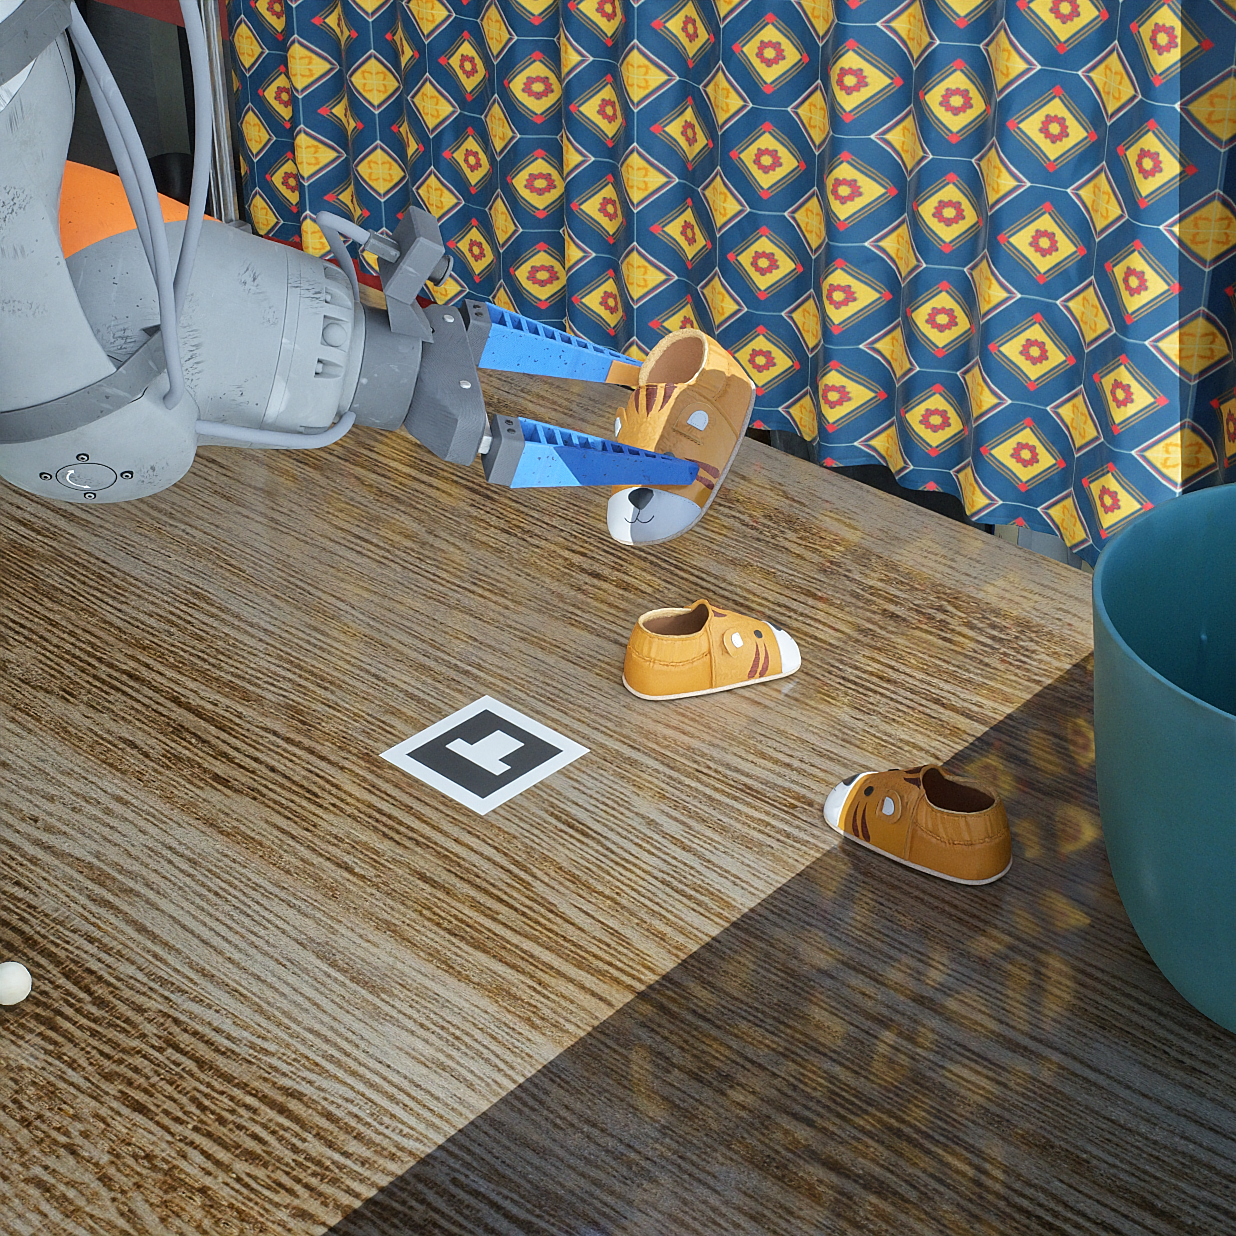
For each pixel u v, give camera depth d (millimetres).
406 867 1449
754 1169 1225
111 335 1088
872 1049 1304
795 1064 1294
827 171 1789
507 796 1511
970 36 1669
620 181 1952
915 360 1808
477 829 1482
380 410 1187
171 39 4225
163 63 4269
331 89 2190
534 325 1280
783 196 1849
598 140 1956
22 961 1375
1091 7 1591
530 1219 1197
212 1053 1305
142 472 1115
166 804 1507
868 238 1800
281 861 1455
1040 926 1394
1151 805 1228
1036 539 2226
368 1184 1219
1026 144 1657
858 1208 1201
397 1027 1322
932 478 1855
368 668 1644
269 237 3522
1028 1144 1239
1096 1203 1203
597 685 1623
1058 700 1602
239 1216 1200
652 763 1542
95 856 1461
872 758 1545
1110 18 1583
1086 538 1756
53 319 1035
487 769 1537
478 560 1772
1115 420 1683
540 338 1266
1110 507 1715
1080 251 1677
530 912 1410
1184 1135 1244
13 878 1442
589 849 1463
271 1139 1247
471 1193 1212
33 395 1056
